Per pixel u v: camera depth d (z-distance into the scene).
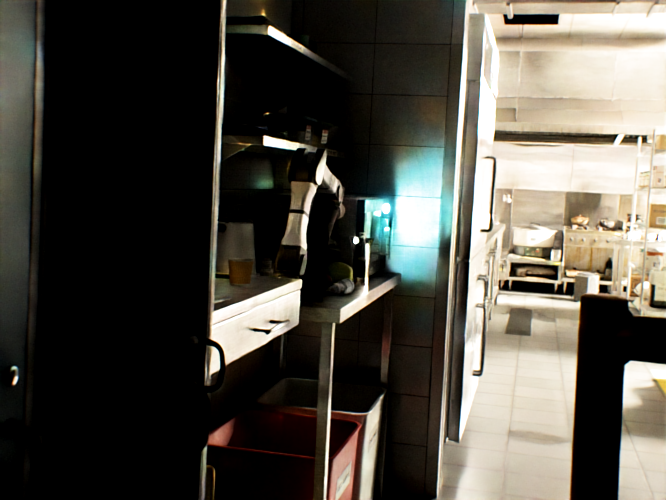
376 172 3.617
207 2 1.247
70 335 1.125
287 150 2.828
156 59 1.189
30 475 1.086
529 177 11.804
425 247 3.587
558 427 4.804
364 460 3.120
